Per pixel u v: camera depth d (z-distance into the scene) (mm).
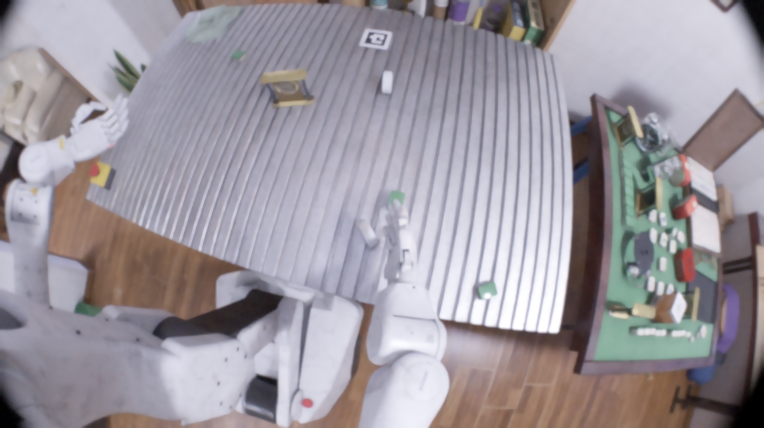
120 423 1053
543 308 571
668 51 732
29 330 101
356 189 649
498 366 1246
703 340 524
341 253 612
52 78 1154
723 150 580
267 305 785
